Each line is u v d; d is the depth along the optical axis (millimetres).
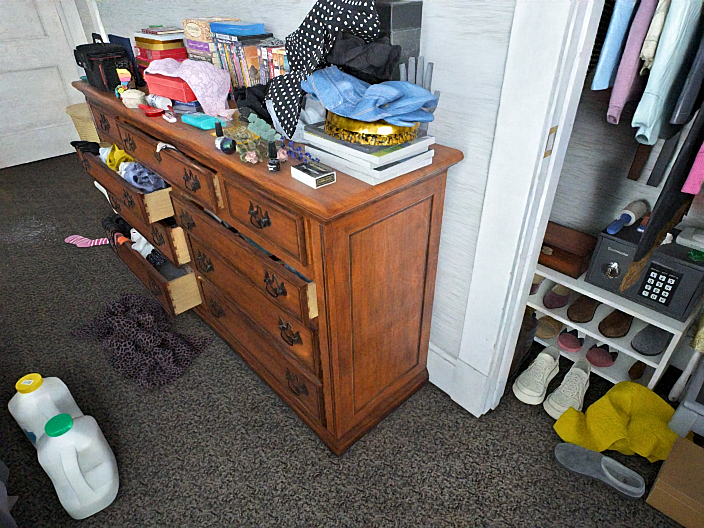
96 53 1689
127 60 1732
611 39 924
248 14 1593
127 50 1775
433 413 1502
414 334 1438
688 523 1171
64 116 3633
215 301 1698
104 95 1716
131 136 1612
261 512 1238
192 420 1498
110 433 1461
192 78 1376
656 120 991
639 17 879
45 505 1266
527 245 1140
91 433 1236
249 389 1604
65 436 1194
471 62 1028
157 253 1900
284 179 986
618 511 1221
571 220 1747
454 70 1069
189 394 1591
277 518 1223
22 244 2510
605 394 1402
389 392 1472
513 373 1625
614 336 1518
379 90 875
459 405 1528
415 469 1335
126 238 2012
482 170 1121
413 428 1455
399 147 959
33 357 1761
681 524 1188
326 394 1286
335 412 1284
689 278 1295
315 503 1256
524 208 1050
